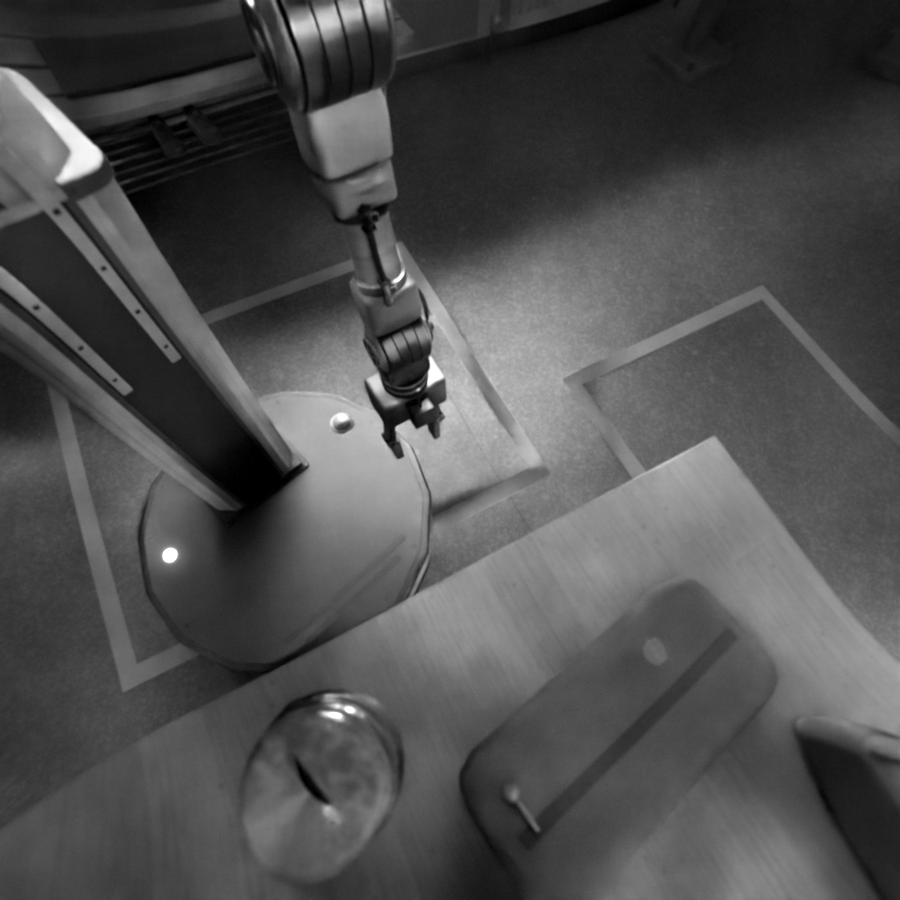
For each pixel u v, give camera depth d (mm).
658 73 1942
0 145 328
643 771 277
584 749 281
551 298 1475
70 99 1228
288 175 1647
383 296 528
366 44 338
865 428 1332
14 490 1196
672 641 306
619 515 393
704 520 394
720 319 1462
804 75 1938
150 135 1628
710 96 1893
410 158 1695
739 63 1975
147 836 305
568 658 351
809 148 1784
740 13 2091
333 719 227
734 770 326
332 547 909
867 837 303
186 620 852
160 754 320
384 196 456
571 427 1308
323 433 999
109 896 298
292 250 1519
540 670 347
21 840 308
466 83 1873
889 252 1589
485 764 282
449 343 1402
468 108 1812
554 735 284
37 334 424
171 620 852
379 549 910
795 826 318
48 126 355
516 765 278
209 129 1479
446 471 1248
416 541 918
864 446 1310
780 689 346
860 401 1365
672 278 1518
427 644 352
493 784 274
